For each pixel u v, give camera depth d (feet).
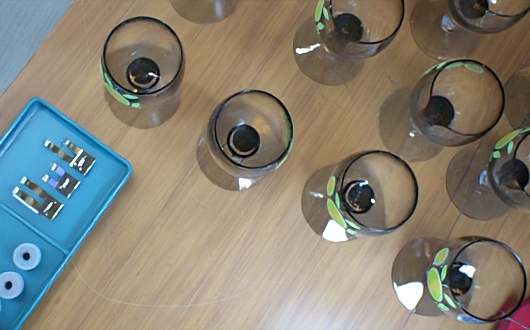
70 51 2.116
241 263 2.069
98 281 2.031
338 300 2.076
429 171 2.149
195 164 2.098
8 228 2.023
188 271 2.054
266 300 2.060
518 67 2.216
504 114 2.192
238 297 2.055
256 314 2.052
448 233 2.128
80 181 2.056
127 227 2.058
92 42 2.124
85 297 2.023
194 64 2.139
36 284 2.008
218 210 2.085
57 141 2.067
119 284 2.035
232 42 2.157
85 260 2.037
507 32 2.229
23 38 4.605
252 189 2.101
